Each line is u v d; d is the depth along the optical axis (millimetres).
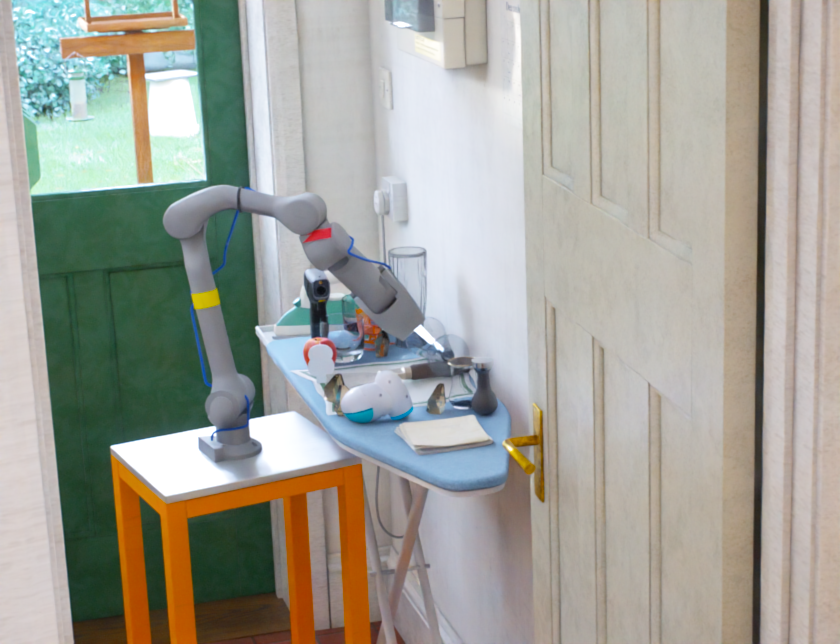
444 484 3098
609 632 2706
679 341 2261
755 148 2065
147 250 4501
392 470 3232
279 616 4686
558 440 2869
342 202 4369
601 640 2725
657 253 2307
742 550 2194
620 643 2659
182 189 4487
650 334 2363
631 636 2564
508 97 3348
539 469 2926
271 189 4328
